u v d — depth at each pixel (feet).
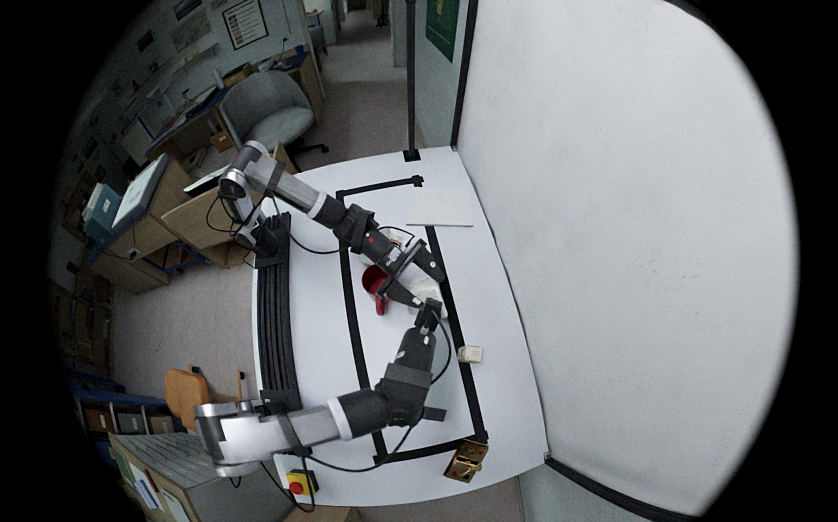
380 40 11.712
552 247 1.462
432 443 1.651
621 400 0.850
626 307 0.862
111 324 3.466
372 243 1.530
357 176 2.723
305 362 1.893
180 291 4.625
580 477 0.996
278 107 5.245
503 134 1.741
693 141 0.349
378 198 2.591
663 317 0.624
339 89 8.308
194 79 4.165
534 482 2.475
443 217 2.458
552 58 0.887
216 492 1.236
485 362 1.944
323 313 2.082
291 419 0.652
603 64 0.593
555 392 1.564
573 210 1.182
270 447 0.552
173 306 4.421
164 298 4.478
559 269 1.442
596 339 1.091
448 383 1.872
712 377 0.308
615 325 0.937
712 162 0.295
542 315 1.744
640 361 0.746
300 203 1.278
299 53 5.276
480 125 2.134
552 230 1.440
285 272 2.138
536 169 1.452
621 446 0.743
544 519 1.906
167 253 4.394
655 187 0.607
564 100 0.965
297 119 4.721
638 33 0.316
